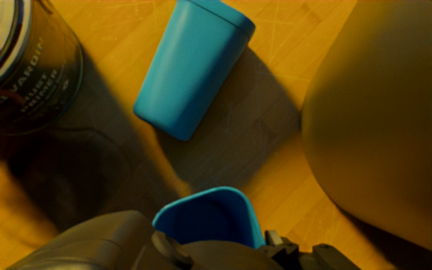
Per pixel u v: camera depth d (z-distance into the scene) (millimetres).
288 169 369
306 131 330
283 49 377
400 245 369
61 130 359
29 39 241
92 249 74
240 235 324
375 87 148
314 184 369
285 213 365
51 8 288
